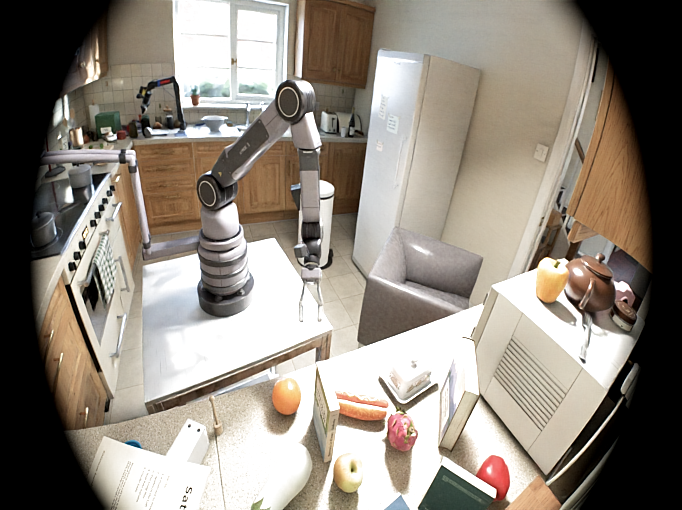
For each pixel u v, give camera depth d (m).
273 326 0.930
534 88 1.729
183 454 0.530
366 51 3.381
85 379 1.172
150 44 2.609
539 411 0.638
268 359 0.850
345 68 3.361
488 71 2.027
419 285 2.025
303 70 3.157
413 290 1.528
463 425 0.632
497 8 1.862
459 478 0.477
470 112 2.167
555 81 1.593
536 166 1.798
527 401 0.671
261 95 3.532
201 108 3.088
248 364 0.809
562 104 1.579
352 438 0.682
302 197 0.728
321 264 2.898
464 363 0.652
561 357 0.583
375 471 0.626
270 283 1.100
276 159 3.197
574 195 0.527
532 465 0.656
